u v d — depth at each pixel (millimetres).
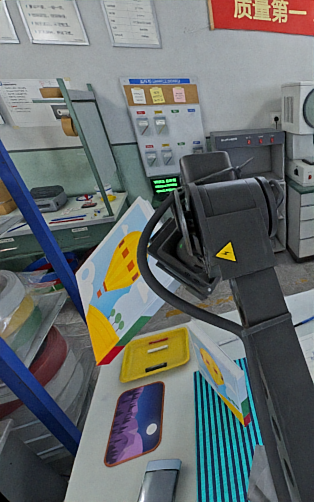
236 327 172
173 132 2142
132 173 2201
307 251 2465
